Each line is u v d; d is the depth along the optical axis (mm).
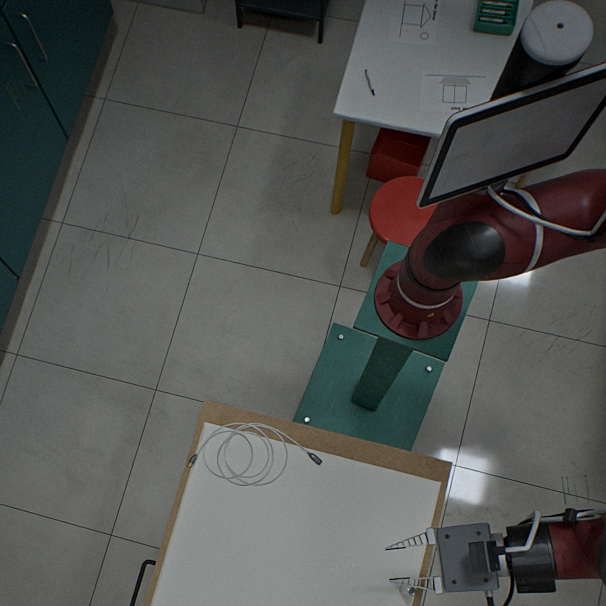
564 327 1881
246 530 1040
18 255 1876
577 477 1807
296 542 1032
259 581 1025
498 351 1882
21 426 1935
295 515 1039
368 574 1017
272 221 1995
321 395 1880
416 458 1043
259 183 2019
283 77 2076
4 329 1991
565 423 1835
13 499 1899
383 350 1377
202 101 2080
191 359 1937
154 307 1972
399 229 1653
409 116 1497
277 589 1021
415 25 1534
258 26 2114
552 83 615
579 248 823
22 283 2013
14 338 1984
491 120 639
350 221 1979
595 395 1843
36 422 1934
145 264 1998
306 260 1967
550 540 654
